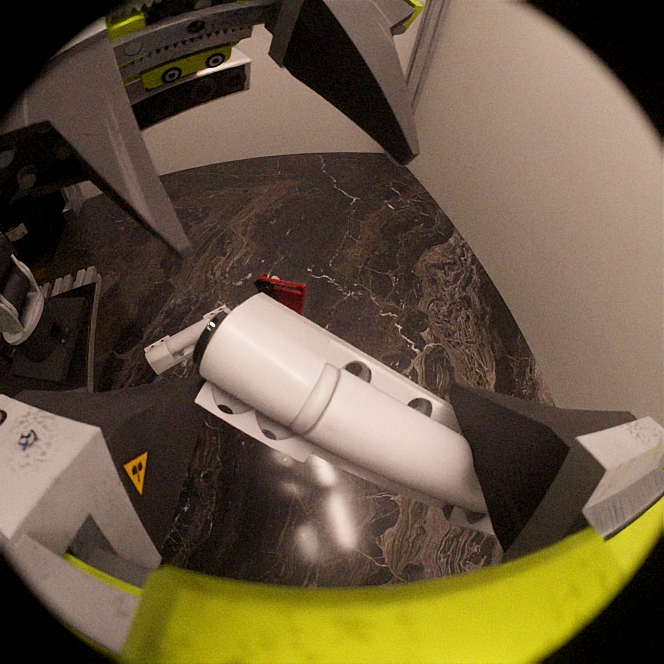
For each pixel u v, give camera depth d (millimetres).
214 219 558
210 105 512
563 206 356
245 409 89
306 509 343
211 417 383
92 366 379
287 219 578
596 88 181
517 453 59
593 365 363
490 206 523
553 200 372
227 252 520
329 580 298
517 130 381
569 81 221
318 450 92
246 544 309
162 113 112
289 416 76
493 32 285
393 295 519
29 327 264
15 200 850
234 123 578
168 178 619
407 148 61
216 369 73
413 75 521
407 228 614
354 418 75
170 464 64
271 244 540
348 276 526
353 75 57
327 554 316
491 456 71
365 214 616
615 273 293
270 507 338
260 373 73
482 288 563
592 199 295
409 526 343
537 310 475
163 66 64
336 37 50
